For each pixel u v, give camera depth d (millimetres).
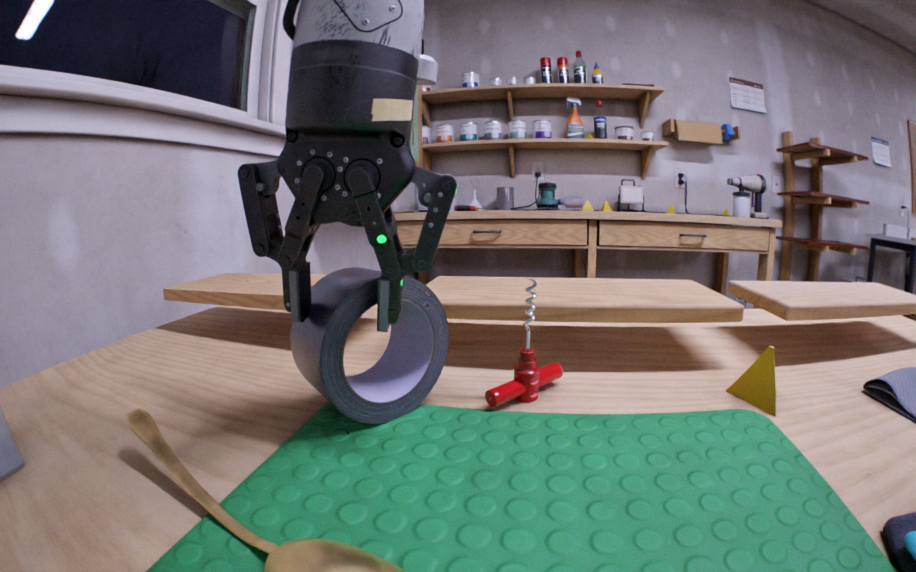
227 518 138
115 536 104
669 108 1830
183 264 652
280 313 568
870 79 1306
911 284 1079
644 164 1872
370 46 151
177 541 120
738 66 1654
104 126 408
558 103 1969
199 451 200
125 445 183
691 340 395
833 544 81
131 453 177
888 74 1213
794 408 213
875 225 1548
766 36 1539
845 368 248
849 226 1630
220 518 137
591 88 1747
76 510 105
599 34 1825
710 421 221
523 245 1614
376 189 196
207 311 576
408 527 155
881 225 1527
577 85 1732
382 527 154
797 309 281
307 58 150
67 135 340
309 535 143
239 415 255
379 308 221
